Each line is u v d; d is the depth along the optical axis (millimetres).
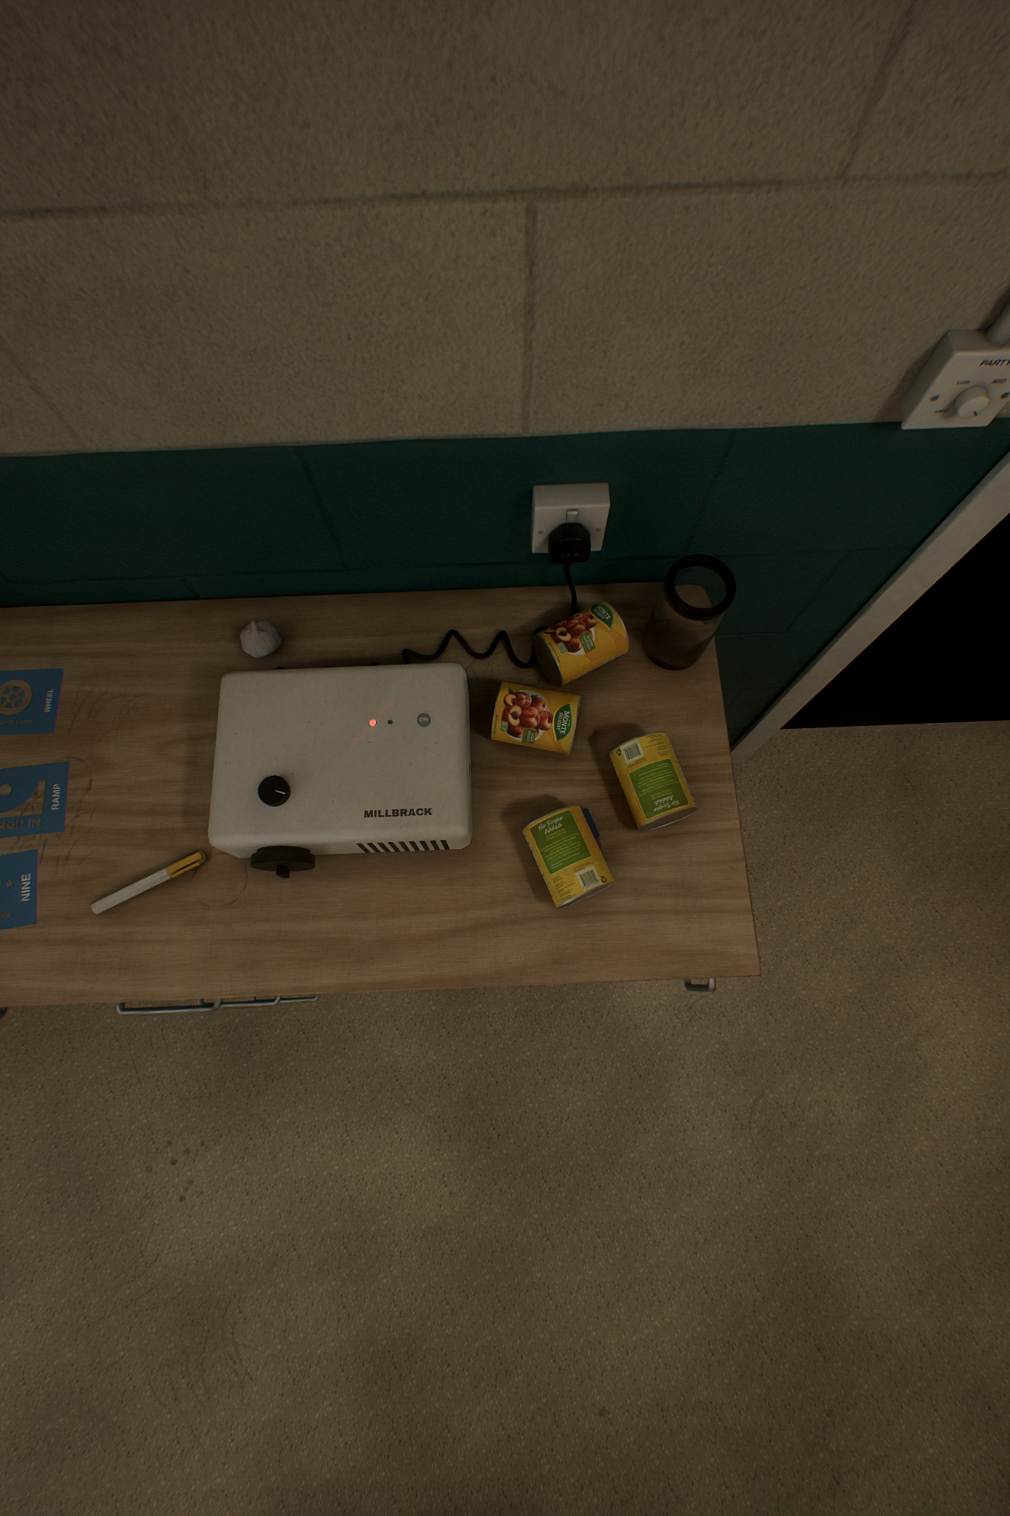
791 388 663
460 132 453
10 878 856
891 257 544
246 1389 1415
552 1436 1387
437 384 642
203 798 885
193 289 547
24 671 938
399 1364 1424
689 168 478
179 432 685
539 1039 1603
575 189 488
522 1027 1611
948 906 1682
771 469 768
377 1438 1389
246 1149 1542
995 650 1878
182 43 405
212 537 844
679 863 855
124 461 719
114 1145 1547
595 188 488
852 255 541
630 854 859
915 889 1694
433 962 824
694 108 445
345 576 935
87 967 826
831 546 913
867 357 632
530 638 946
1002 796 1760
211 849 866
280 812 776
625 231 517
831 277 558
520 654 939
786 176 486
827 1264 1468
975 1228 1485
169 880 855
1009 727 1813
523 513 824
